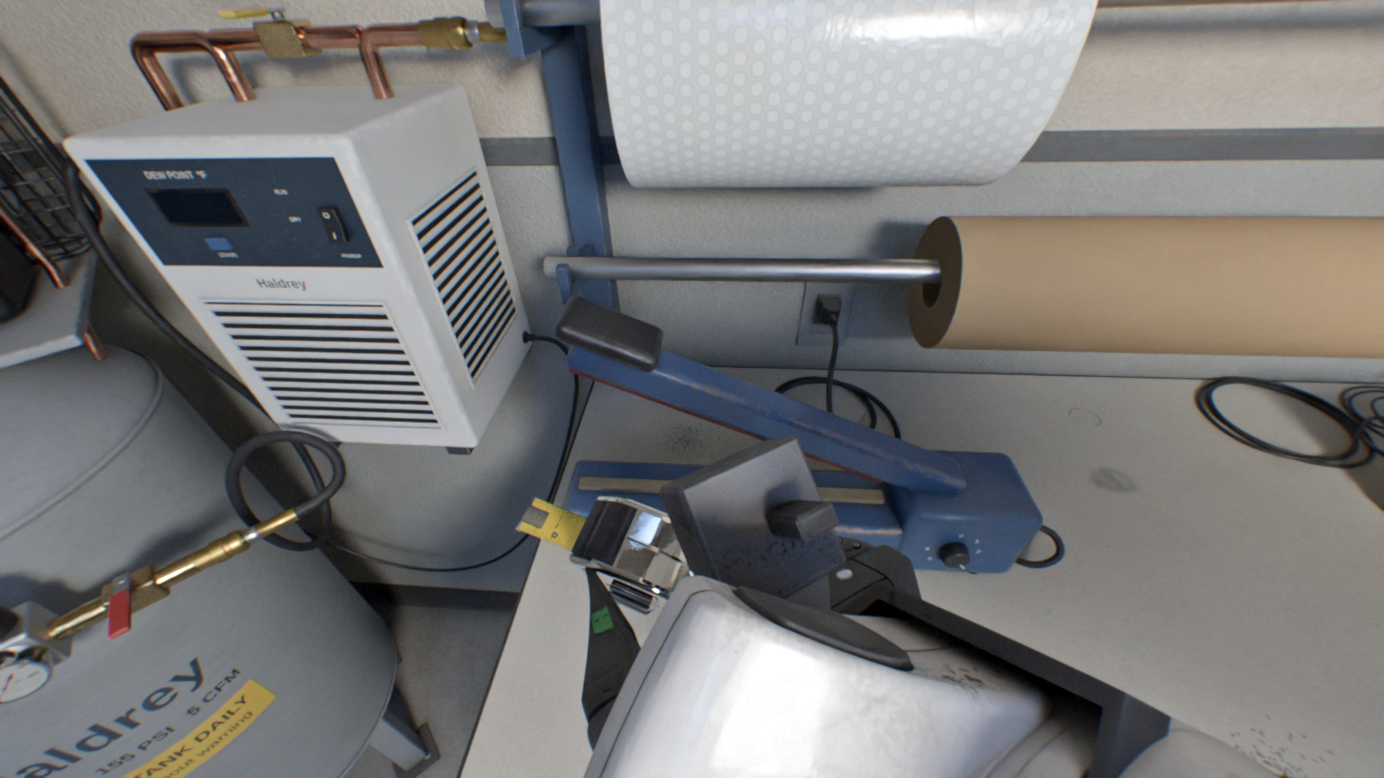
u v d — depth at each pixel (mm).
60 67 602
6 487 484
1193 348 493
